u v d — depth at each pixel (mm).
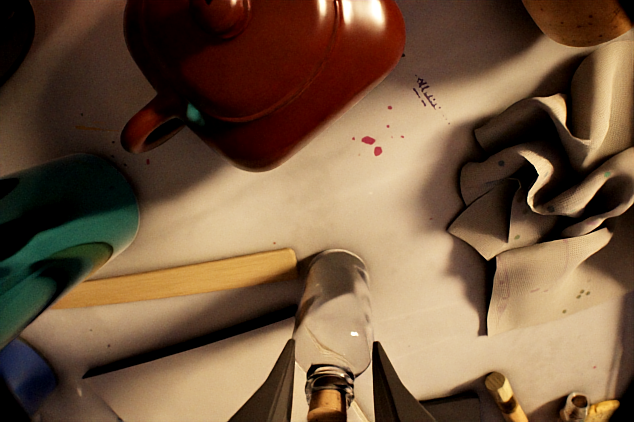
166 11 94
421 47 155
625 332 202
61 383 286
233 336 218
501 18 146
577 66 149
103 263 176
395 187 181
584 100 136
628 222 168
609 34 108
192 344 230
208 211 198
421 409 96
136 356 253
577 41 118
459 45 153
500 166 153
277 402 101
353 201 187
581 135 135
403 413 95
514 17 145
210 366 232
